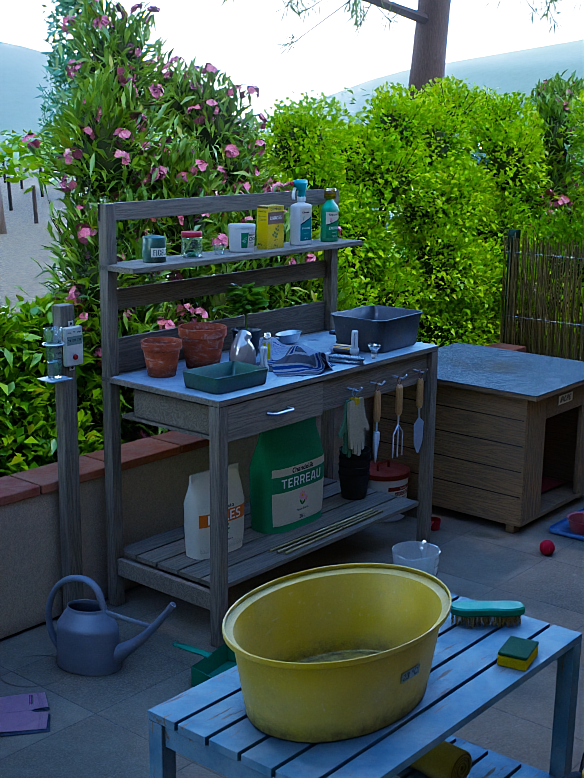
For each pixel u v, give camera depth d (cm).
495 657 254.1
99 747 321.0
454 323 660.0
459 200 664.8
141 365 408.6
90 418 475.6
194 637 390.1
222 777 307.3
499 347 630.4
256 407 378.1
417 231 660.3
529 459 482.8
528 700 349.7
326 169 572.7
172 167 493.5
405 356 439.3
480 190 699.0
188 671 366.0
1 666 367.7
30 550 390.6
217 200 425.0
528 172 715.6
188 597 388.8
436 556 464.6
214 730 222.6
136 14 491.4
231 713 229.0
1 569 382.4
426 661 229.7
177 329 419.5
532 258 626.7
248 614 236.8
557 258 617.7
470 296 651.7
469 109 728.0
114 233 385.9
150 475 429.1
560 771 271.9
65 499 392.1
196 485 401.9
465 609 267.8
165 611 354.3
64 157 482.5
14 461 429.2
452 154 677.7
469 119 695.9
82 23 482.5
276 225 437.3
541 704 347.3
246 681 219.7
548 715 340.9
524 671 247.7
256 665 214.6
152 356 391.0
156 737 229.6
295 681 212.4
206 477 405.1
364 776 207.4
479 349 558.3
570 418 535.9
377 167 624.2
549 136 755.6
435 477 509.5
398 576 253.4
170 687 355.5
